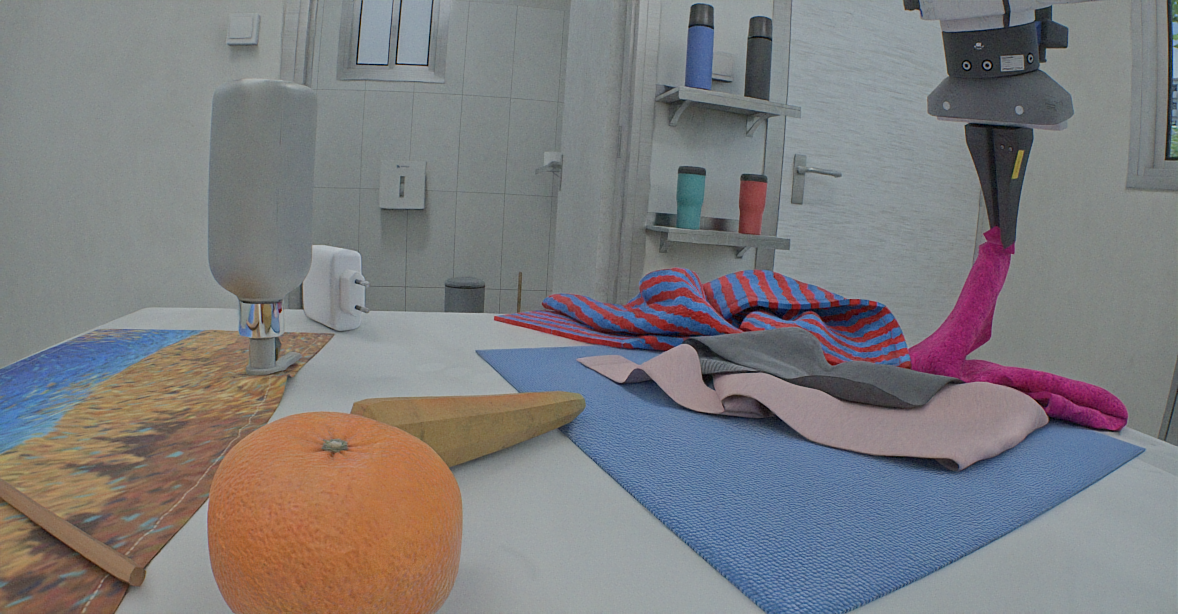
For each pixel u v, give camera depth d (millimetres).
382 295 3674
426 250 3678
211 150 288
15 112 1281
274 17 1425
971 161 2008
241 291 304
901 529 200
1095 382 1667
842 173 1893
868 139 1890
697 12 1547
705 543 190
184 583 142
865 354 423
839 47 1798
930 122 1933
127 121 1384
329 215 3497
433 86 3472
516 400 259
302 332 445
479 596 157
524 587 163
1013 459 267
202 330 424
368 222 3561
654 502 218
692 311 440
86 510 164
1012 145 330
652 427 297
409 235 3635
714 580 171
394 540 120
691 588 167
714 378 373
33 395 253
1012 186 350
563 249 2537
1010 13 278
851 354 421
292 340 418
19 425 215
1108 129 1575
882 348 420
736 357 386
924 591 163
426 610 130
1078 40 1640
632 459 256
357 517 117
